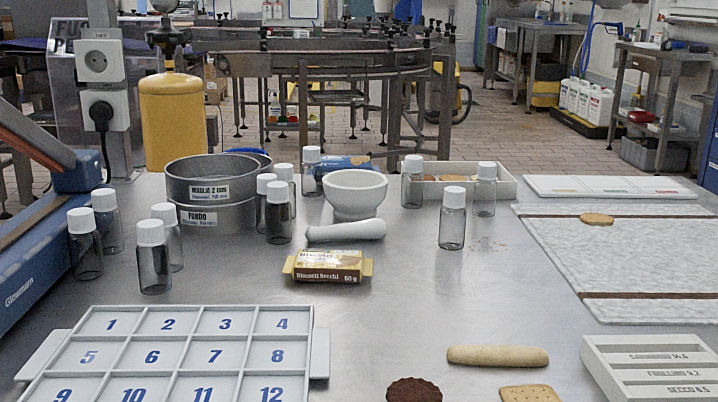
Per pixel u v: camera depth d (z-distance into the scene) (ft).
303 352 2.095
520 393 1.894
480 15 29.969
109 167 3.739
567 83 19.848
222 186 3.014
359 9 31.023
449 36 12.421
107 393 1.868
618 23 17.423
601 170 14.493
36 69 10.344
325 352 2.056
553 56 23.754
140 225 2.417
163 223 2.602
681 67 13.778
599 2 17.140
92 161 3.002
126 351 2.084
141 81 6.381
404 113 16.092
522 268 2.788
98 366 2.000
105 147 3.699
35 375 1.912
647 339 2.072
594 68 19.913
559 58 23.102
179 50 9.878
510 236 3.150
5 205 11.581
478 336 2.233
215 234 3.094
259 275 2.679
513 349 2.077
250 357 2.062
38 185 12.761
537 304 2.469
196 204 3.028
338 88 25.800
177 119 6.392
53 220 2.638
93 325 2.240
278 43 10.461
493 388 1.942
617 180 4.031
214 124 11.209
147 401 1.835
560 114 19.780
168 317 2.302
